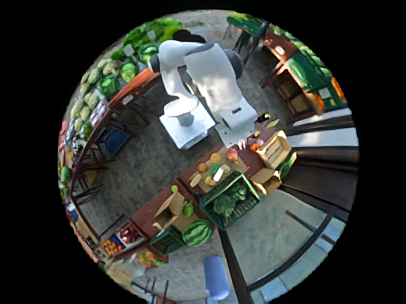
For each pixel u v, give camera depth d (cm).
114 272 44.0
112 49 116.0
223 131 27.8
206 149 170.8
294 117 169.0
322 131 84.3
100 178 155.0
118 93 63.2
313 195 48.9
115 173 158.5
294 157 80.4
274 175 76.6
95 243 77.7
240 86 166.8
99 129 74.5
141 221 80.7
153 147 162.6
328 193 38.7
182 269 188.8
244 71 164.7
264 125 88.0
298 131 128.9
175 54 25.3
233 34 151.9
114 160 155.0
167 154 165.7
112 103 65.7
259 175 83.3
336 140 55.9
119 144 149.5
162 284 191.8
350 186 24.4
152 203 80.5
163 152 164.8
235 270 43.9
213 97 19.6
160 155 164.8
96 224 158.7
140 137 159.0
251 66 164.8
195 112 100.9
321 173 56.0
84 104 56.4
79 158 67.0
